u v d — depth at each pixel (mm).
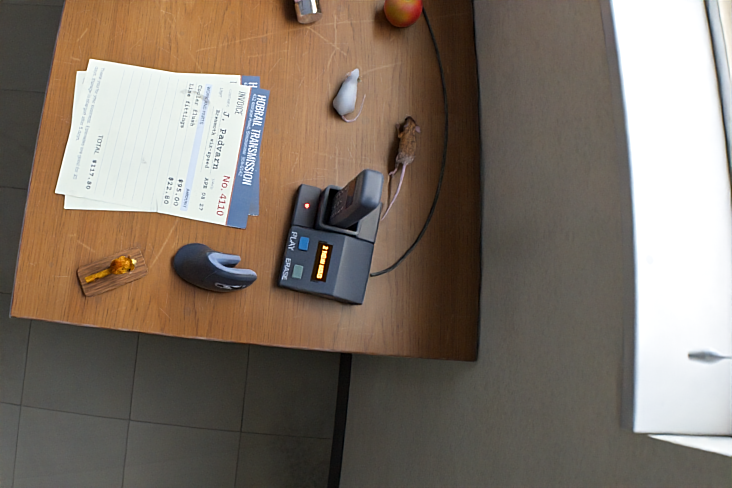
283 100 801
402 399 1003
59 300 750
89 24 822
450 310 749
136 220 770
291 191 778
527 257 647
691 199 443
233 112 795
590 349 505
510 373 652
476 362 745
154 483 1407
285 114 798
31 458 1416
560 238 580
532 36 660
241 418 1438
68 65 810
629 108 458
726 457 334
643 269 431
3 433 1426
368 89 806
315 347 741
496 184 743
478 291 754
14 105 1586
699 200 443
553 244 593
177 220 770
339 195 710
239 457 1420
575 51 566
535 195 640
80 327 1477
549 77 620
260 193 777
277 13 827
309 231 741
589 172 535
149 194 774
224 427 1434
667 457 385
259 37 819
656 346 419
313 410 1441
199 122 792
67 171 779
